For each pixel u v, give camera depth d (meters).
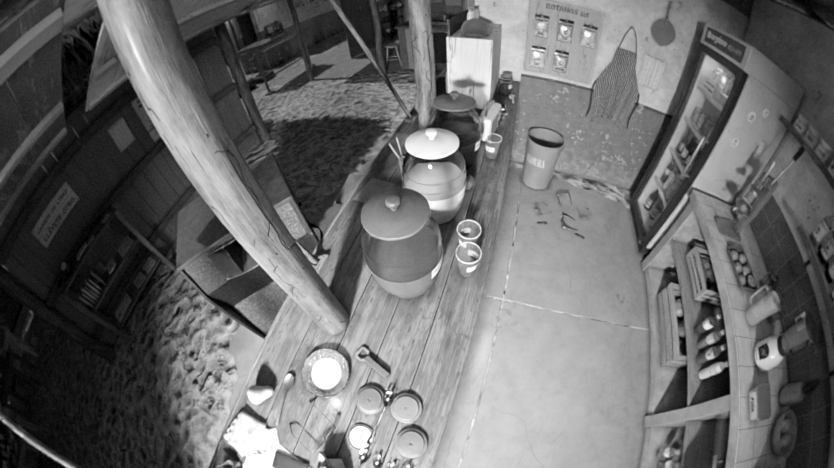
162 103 0.242
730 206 1.144
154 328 1.886
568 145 2.389
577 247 2.104
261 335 1.504
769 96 0.556
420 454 0.669
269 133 3.569
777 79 0.447
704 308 1.193
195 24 0.743
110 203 1.591
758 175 0.917
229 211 0.424
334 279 1.056
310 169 2.994
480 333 1.776
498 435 1.376
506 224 2.298
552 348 1.657
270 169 1.260
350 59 5.618
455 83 1.616
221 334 1.857
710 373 0.881
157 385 1.551
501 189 1.278
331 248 1.147
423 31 1.031
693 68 1.075
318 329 0.936
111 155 1.504
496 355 1.677
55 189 0.951
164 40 0.193
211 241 1.007
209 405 1.498
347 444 0.699
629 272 1.912
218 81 2.498
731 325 0.750
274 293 1.432
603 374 1.494
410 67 4.613
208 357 1.737
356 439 0.706
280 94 4.748
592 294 1.847
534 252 2.112
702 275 1.197
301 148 3.298
